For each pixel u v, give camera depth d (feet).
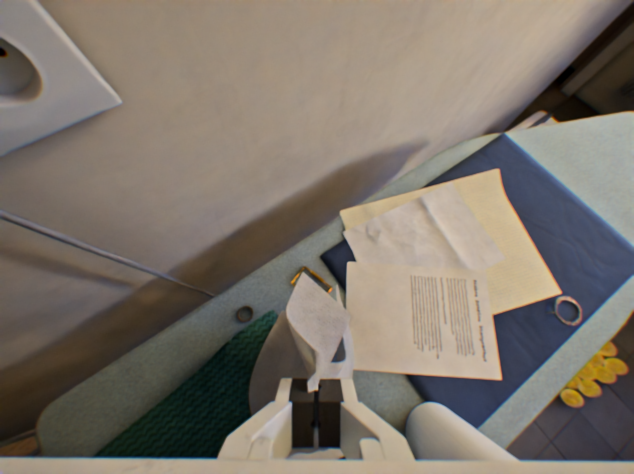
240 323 1.101
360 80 1.028
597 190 1.349
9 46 0.426
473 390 1.025
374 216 1.266
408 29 0.955
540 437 3.427
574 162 1.405
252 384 0.850
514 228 1.257
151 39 0.532
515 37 1.553
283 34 0.689
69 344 1.365
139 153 0.721
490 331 1.097
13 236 0.700
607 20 2.447
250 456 0.208
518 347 1.081
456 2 0.991
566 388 3.625
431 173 1.366
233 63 0.673
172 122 0.705
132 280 1.225
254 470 0.171
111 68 0.532
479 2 1.074
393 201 1.295
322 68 0.863
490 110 2.579
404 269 1.175
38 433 0.963
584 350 1.089
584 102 5.401
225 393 0.914
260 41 0.668
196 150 0.829
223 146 0.883
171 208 0.980
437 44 1.139
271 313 0.976
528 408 1.015
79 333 1.334
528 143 1.442
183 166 0.851
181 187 0.922
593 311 1.139
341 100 1.059
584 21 2.072
